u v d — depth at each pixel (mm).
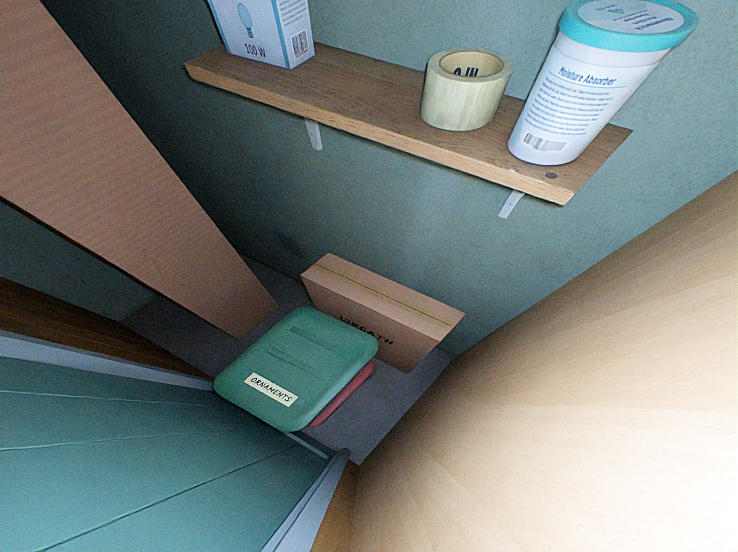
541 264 557
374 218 687
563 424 208
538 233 499
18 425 282
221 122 652
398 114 333
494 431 299
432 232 630
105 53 639
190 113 679
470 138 315
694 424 127
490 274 658
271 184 776
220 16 350
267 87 357
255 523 340
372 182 586
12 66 382
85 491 247
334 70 370
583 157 301
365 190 617
